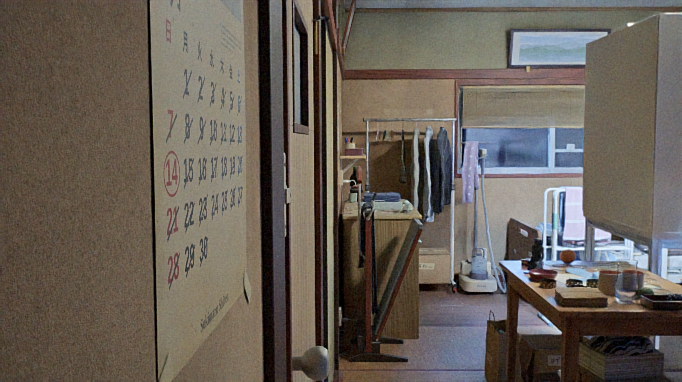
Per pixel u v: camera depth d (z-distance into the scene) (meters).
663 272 4.641
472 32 5.544
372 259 3.705
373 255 3.728
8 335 0.185
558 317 2.244
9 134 0.186
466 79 5.577
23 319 0.194
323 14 2.526
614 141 3.253
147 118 0.312
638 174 2.979
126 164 0.283
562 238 4.803
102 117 0.256
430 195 5.405
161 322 0.330
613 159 3.267
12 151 0.188
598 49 3.460
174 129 0.354
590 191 3.587
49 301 0.210
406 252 3.645
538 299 2.488
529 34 5.447
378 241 4.043
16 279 0.190
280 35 0.778
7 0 0.185
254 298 0.644
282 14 0.853
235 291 0.536
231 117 0.517
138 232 0.298
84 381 0.237
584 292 2.230
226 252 0.496
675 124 2.814
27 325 0.196
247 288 0.593
